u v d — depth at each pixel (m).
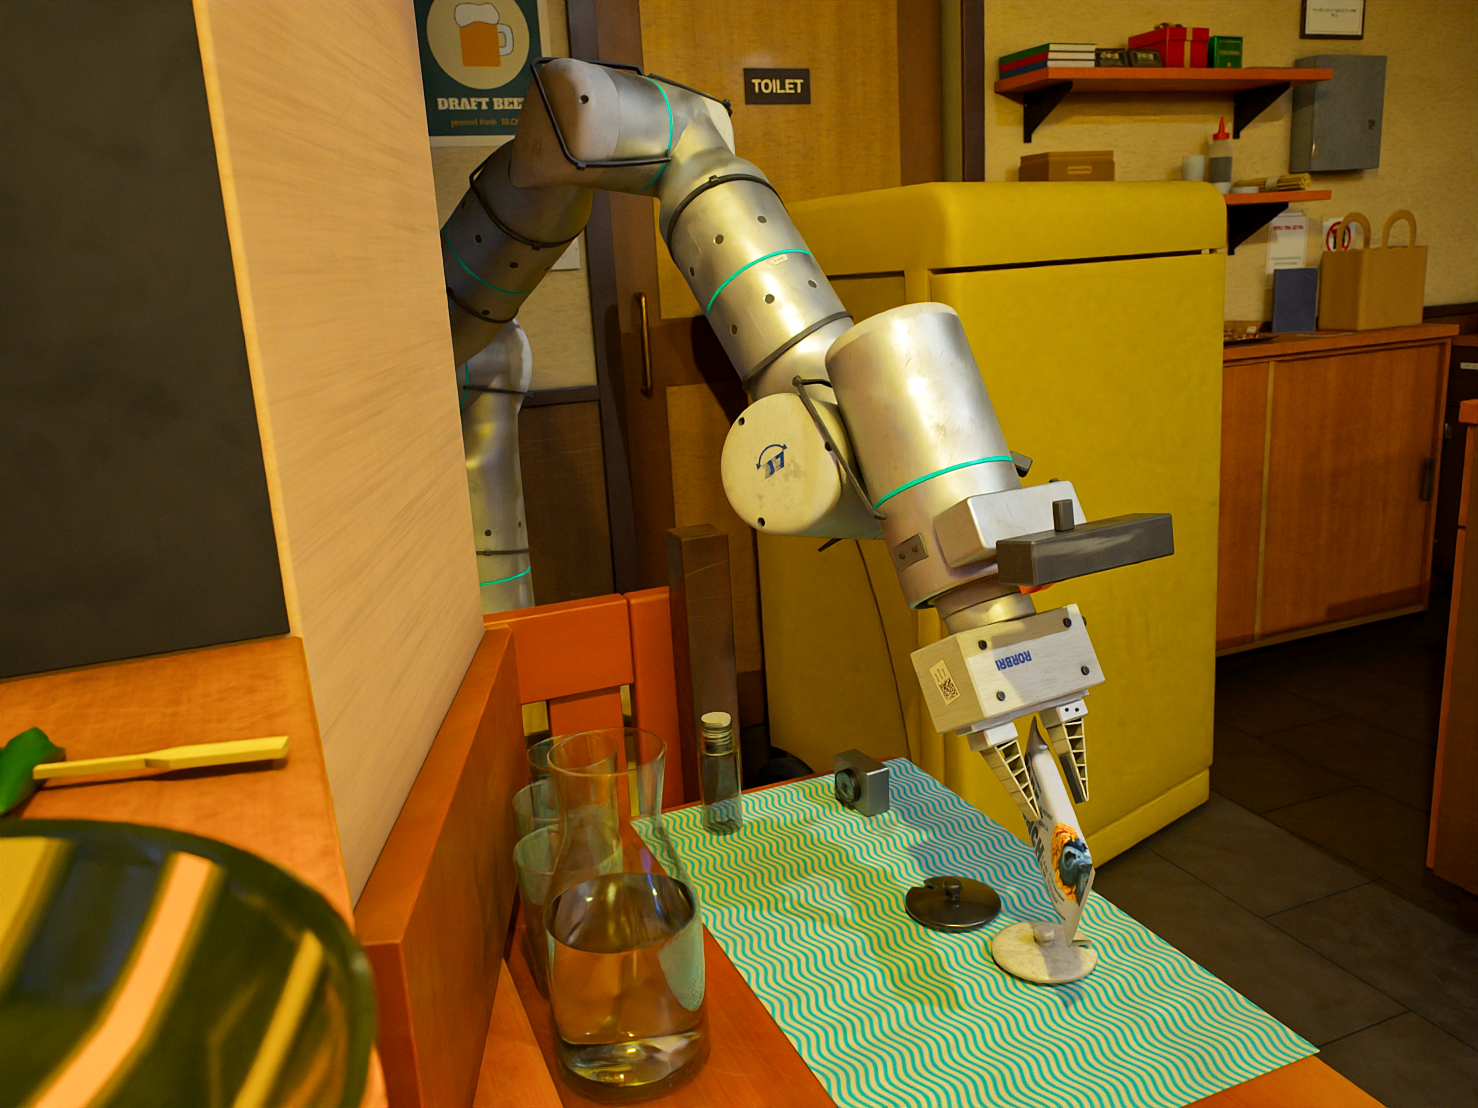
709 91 2.718
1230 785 2.639
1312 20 3.239
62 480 0.442
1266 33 3.199
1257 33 3.188
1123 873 2.299
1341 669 3.292
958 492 0.746
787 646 2.374
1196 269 2.242
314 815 0.322
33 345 0.429
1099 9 2.984
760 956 0.808
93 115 0.422
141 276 0.438
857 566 2.167
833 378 0.805
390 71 0.737
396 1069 0.521
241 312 0.457
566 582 2.746
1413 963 1.969
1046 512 0.742
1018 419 1.961
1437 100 3.488
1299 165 3.288
